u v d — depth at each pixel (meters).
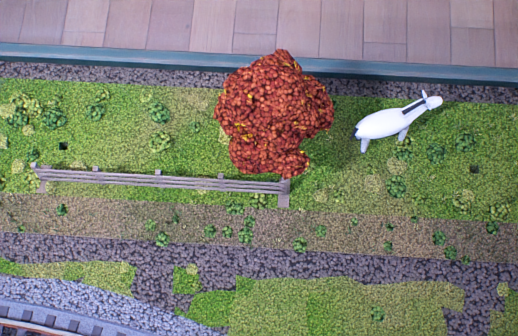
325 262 0.602
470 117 0.624
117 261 0.607
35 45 0.662
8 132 0.630
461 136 0.614
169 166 0.616
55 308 0.587
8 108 0.632
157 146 0.618
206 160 0.617
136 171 0.615
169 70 0.664
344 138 0.620
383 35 1.585
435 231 0.596
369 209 0.599
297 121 0.516
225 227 0.604
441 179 0.606
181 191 0.608
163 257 0.607
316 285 0.595
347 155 0.615
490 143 0.616
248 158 0.532
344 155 0.615
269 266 0.602
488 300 0.589
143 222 0.608
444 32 1.583
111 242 0.612
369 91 0.652
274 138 0.512
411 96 0.650
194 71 0.663
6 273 0.605
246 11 1.612
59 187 0.612
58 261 0.608
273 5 1.616
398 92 0.651
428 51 1.569
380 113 0.587
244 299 0.593
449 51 1.568
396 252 0.600
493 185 0.604
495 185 0.603
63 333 0.572
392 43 1.578
